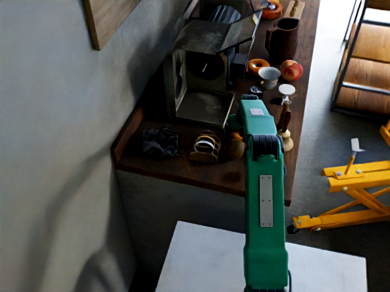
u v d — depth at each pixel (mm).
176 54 1431
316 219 2176
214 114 1553
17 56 809
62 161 1065
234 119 1338
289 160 1388
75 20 991
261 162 906
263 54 1843
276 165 907
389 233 2204
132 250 1830
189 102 1605
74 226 1209
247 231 890
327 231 2217
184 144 1448
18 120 853
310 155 2614
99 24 1067
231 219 1439
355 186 1874
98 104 1204
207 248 1228
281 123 1480
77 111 1089
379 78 2762
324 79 3178
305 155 2614
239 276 1164
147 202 1517
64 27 950
